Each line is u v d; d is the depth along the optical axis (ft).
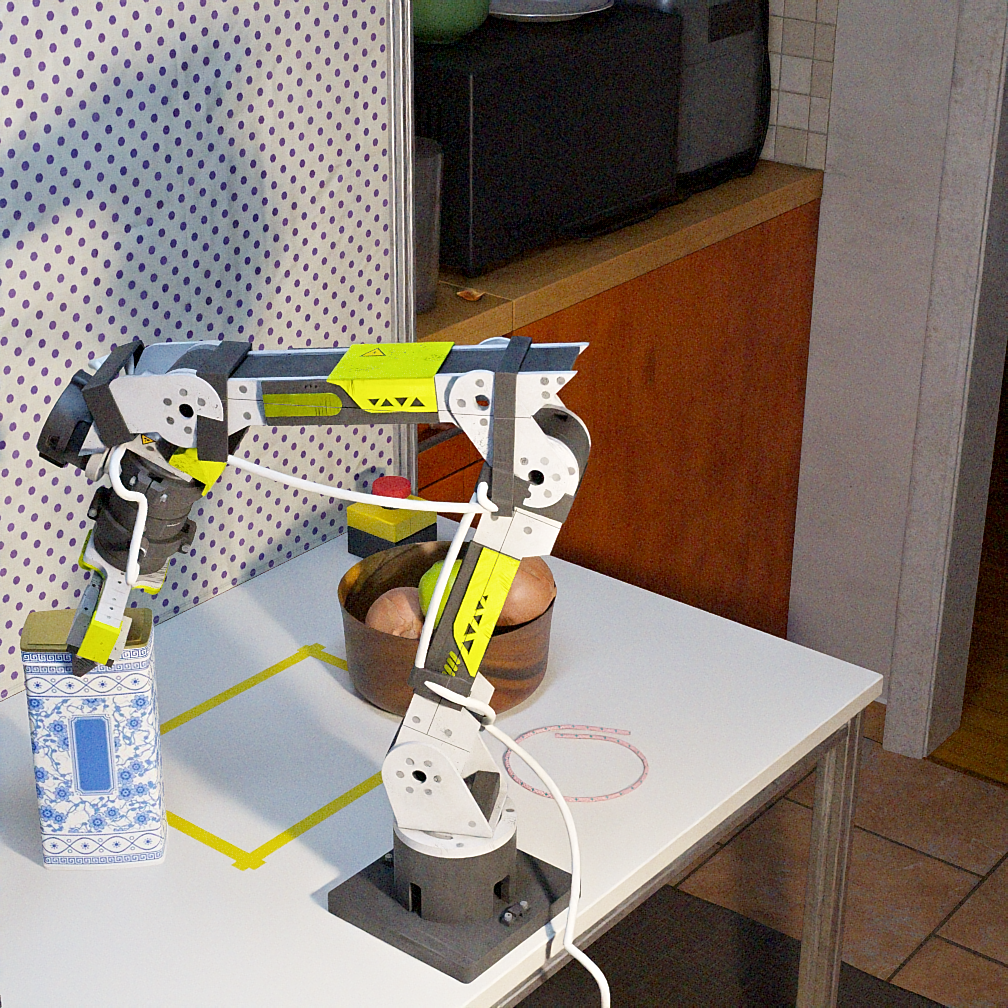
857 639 10.491
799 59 9.544
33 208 5.539
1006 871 9.553
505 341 4.501
